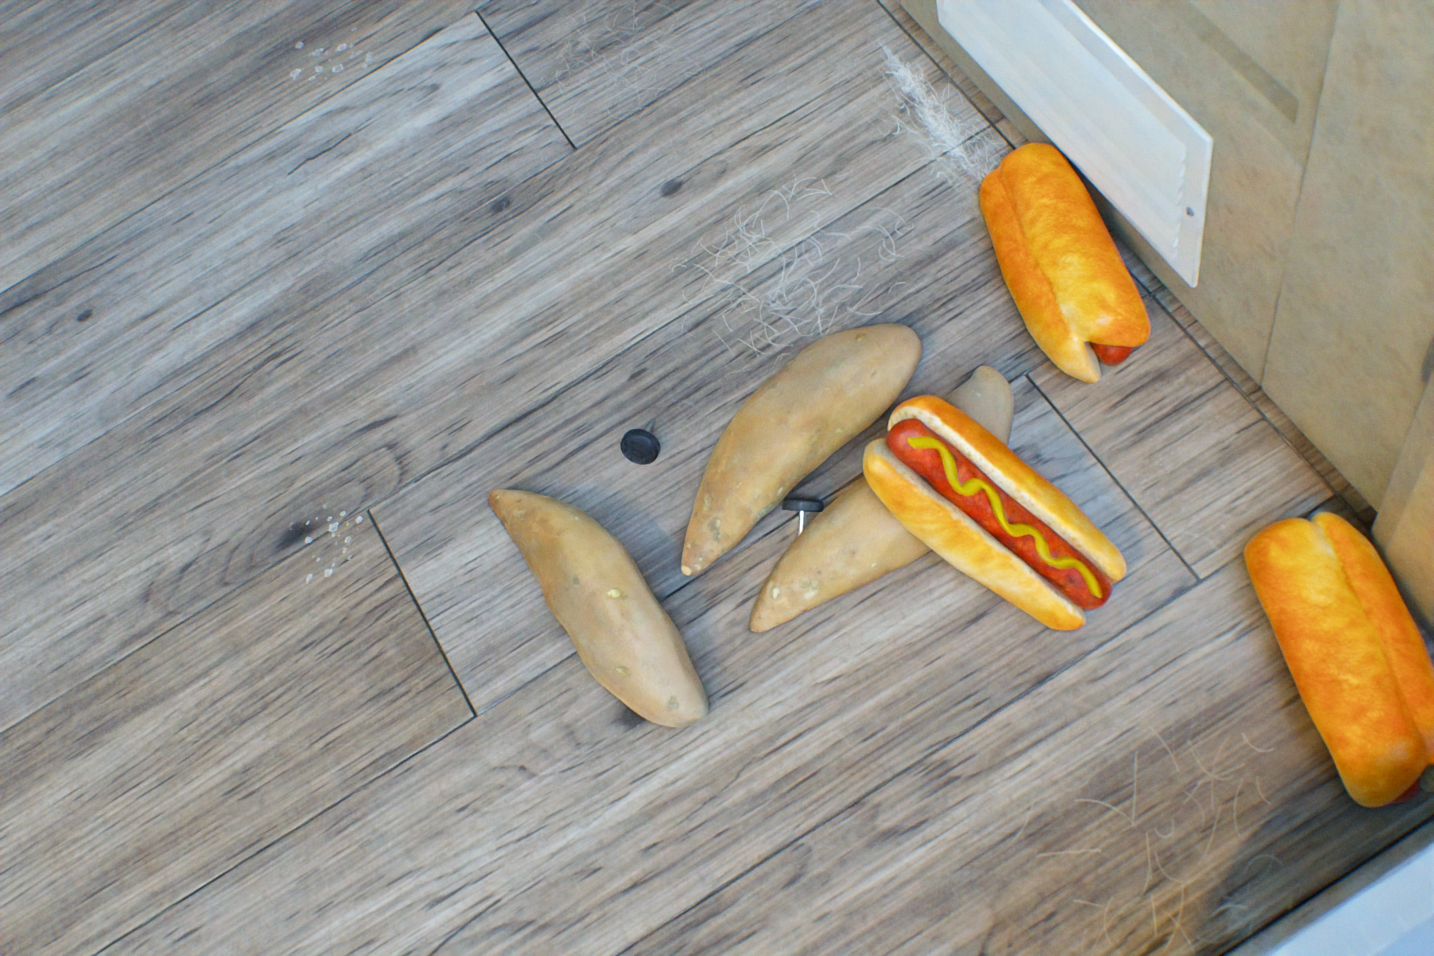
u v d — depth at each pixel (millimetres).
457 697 909
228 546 988
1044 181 907
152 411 1048
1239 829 786
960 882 804
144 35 1208
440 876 865
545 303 1017
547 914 843
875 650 867
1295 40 670
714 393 961
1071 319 872
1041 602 817
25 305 1113
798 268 987
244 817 905
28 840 929
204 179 1129
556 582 870
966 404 866
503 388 995
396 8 1162
